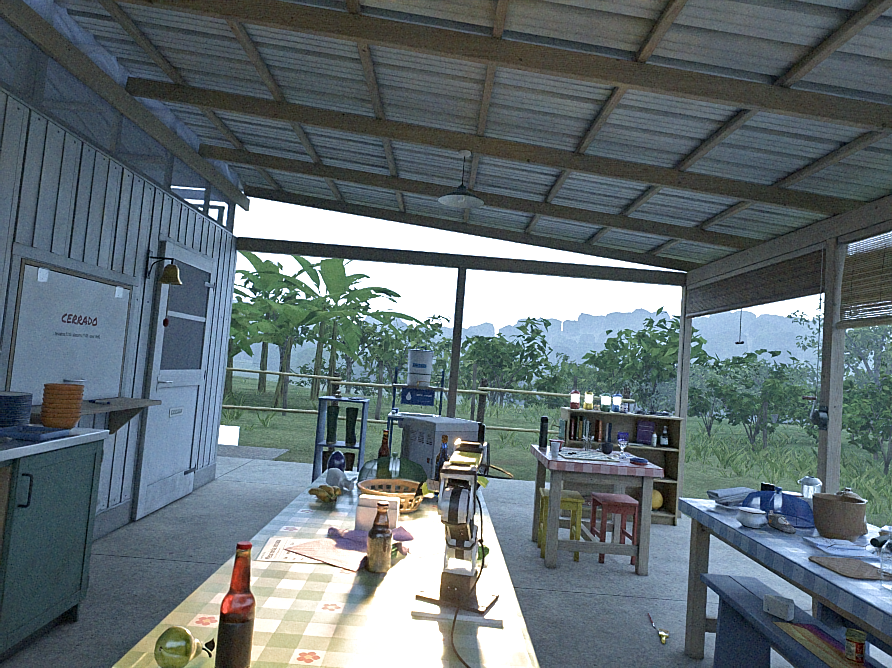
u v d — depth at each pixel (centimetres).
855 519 240.4
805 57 250.9
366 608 140.4
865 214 353.6
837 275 377.5
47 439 246.6
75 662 244.1
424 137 383.8
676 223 513.4
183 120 467.5
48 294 328.3
